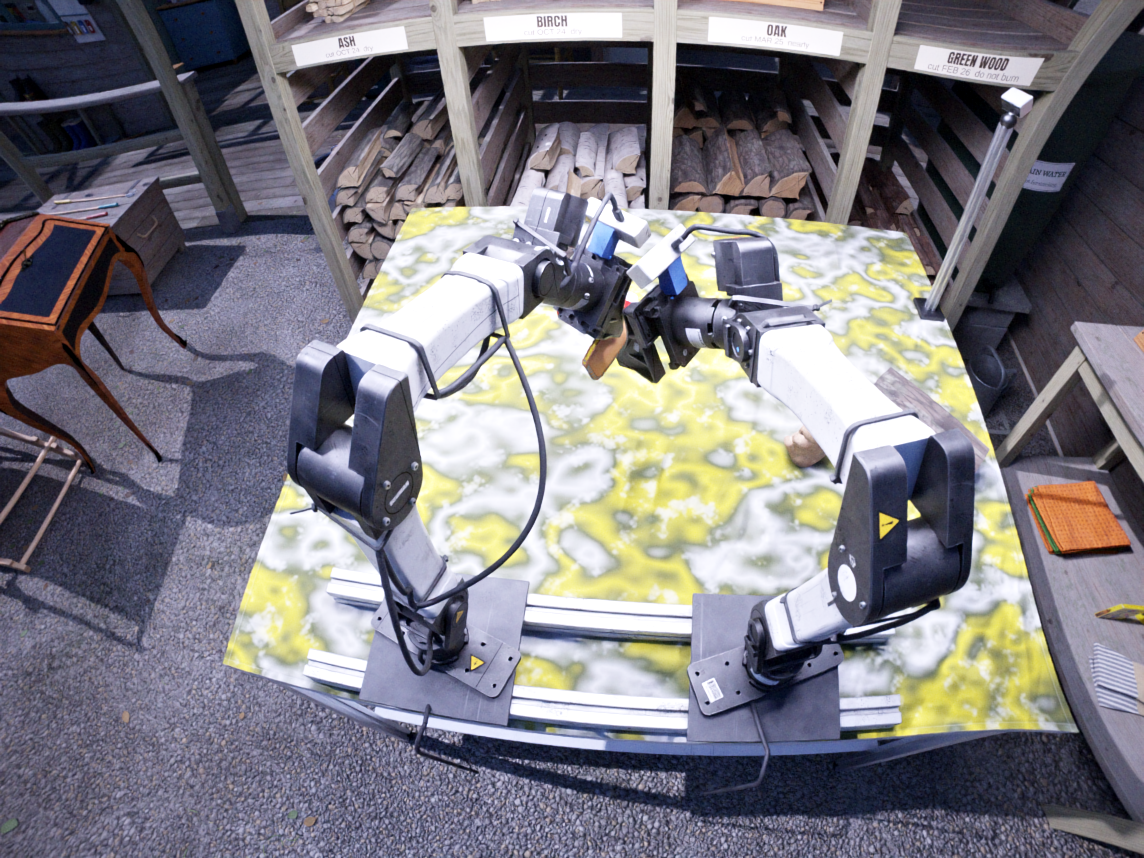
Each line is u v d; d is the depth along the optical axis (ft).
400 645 1.549
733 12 3.494
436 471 3.107
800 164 4.846
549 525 2.876
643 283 2.005
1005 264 5.679
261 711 4.874
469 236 4.383
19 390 7.961
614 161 5.971
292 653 2.505
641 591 2.636
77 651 5.177
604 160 6.160
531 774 4.523
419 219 4.588
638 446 3.128
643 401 3.311
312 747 4.672
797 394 1.520
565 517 2.898
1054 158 4.516
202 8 16.304
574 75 6.590
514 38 3.805
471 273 1.658
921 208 6.247
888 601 1.113
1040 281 6.371
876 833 3.865
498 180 5.742
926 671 2.234
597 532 2.837
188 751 4.567
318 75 4.815
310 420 1.357
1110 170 5.118
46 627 5.352
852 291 3.791
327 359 1.325
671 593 2.618
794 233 4.215
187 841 4.061
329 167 5.332
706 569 2.677
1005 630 2.281
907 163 6.086
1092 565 4.388
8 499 6.534
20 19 12.772
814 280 3.873
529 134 7.209
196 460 6.805
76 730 4.653
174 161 12.905
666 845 4.044
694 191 5.084
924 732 2.063
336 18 4.043
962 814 3.857
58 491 6.585
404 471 1.411
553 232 1.935
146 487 6.575
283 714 4.866
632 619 2.430
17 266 5.174
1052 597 4.261
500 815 4.296
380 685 2.272
